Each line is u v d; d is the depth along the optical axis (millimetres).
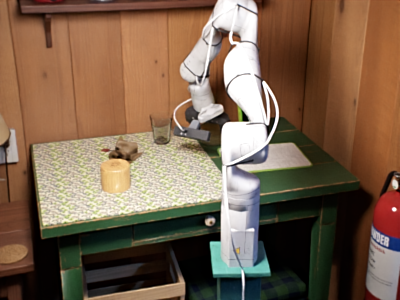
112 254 2264
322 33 2300
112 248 1818
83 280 2082
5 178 2230
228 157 1361
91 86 2206
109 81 2220
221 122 2075
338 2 2169
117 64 2207
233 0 1605
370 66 2014
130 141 2213
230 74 1483
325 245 2063
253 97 1434
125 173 1839
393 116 1922
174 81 2298
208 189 1873
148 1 2000
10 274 1832
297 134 2298
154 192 1852
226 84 1498
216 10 1640
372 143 2048
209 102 2016
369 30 2000
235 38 2315
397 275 1762
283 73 2432
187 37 2253
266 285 2238
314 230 2073
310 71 2423
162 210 1765
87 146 2168
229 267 1465
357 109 2116
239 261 1412
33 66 2120
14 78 2115
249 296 1494
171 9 2198
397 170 1929
